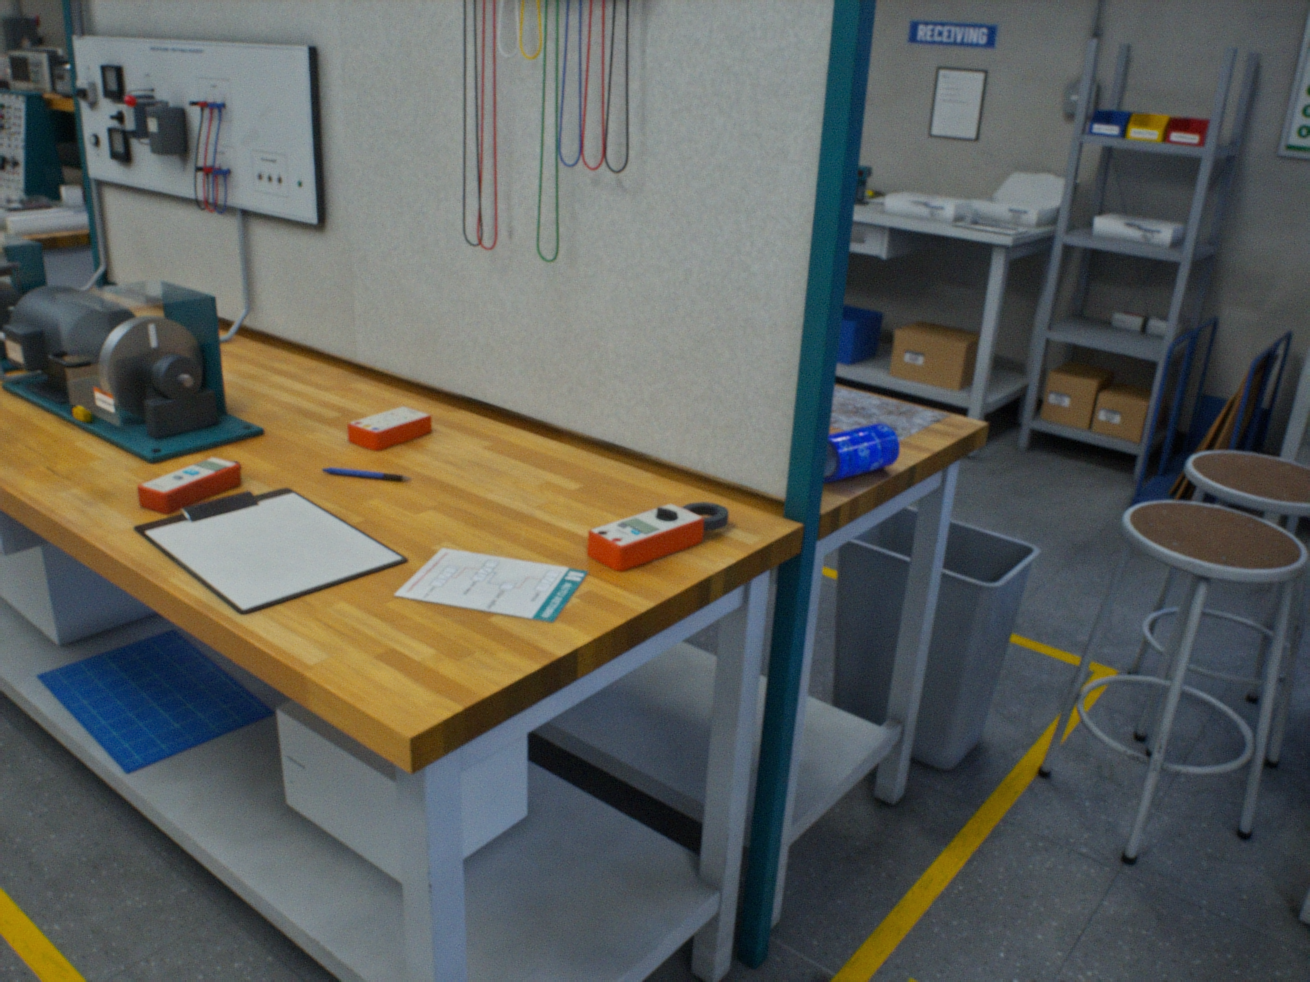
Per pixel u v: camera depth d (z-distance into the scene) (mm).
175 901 1990
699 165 1554
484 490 1641
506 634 1251
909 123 5025
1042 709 2764
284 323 2294
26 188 4226
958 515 3922
